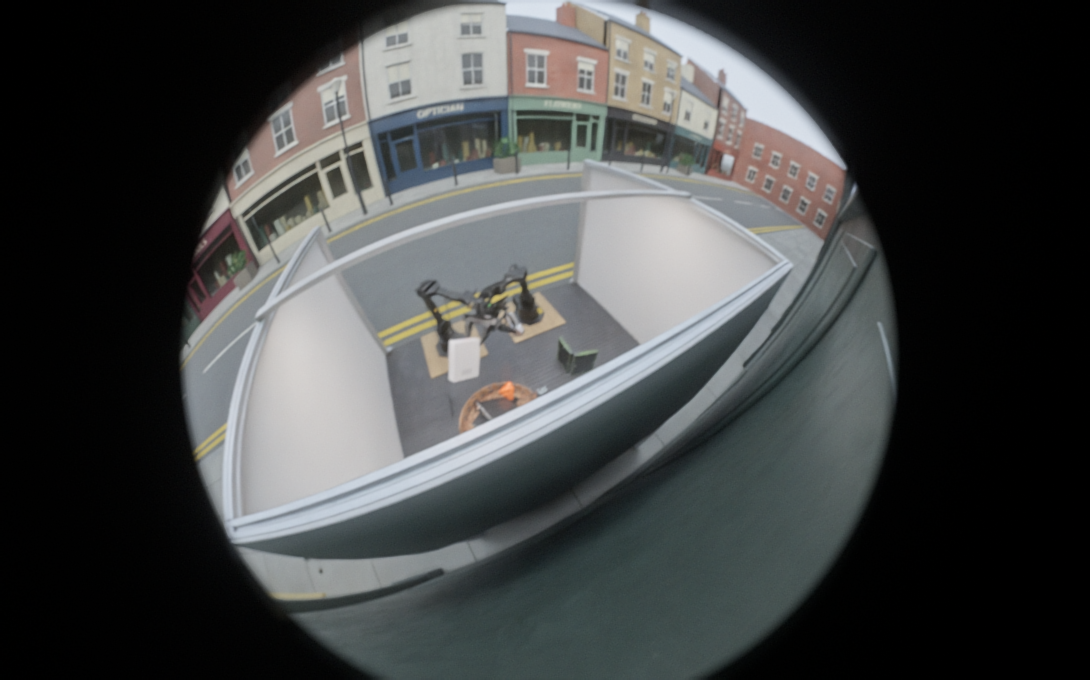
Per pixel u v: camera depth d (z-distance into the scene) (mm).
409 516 221
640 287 1285
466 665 54
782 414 151
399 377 1318
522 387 1289
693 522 118
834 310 169
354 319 1053
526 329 1533
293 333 489
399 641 90
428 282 1121
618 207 1154
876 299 64
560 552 307
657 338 284
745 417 335
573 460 415
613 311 1601
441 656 65
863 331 67
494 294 998
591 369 1332
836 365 94
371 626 134
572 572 174
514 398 1199
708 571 59
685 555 86
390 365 1370
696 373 502
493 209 511
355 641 76
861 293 104
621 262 1336
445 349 1397
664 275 1096
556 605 111
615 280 1454
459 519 362
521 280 1181
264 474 228
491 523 666
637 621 55
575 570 176
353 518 158
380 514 178
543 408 234
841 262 225
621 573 115
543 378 1323
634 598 75
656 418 692
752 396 375
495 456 201
